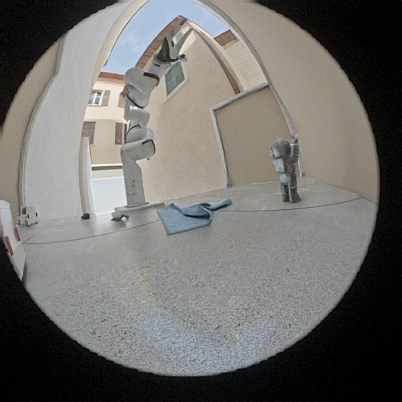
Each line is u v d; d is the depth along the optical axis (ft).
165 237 0.510
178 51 0.638
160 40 8.447
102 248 0.386
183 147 8.313
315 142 0.923
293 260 0.166
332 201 0.311
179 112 8.300
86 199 8.005
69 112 3.181
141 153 1.693
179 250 0.375
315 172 1.209
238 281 0.181
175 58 0.722
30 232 0.289
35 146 1.033
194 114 7.211
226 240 0.392
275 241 0.282
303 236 0.231
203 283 0.200
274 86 2.225
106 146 17.307
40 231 0.398
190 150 7.825
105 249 0.380
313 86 0.349
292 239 0.249
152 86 1.100
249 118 3.435
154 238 0.507
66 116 2.923
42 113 0.951
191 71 6.810
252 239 0.347
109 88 17.026
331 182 0.605
